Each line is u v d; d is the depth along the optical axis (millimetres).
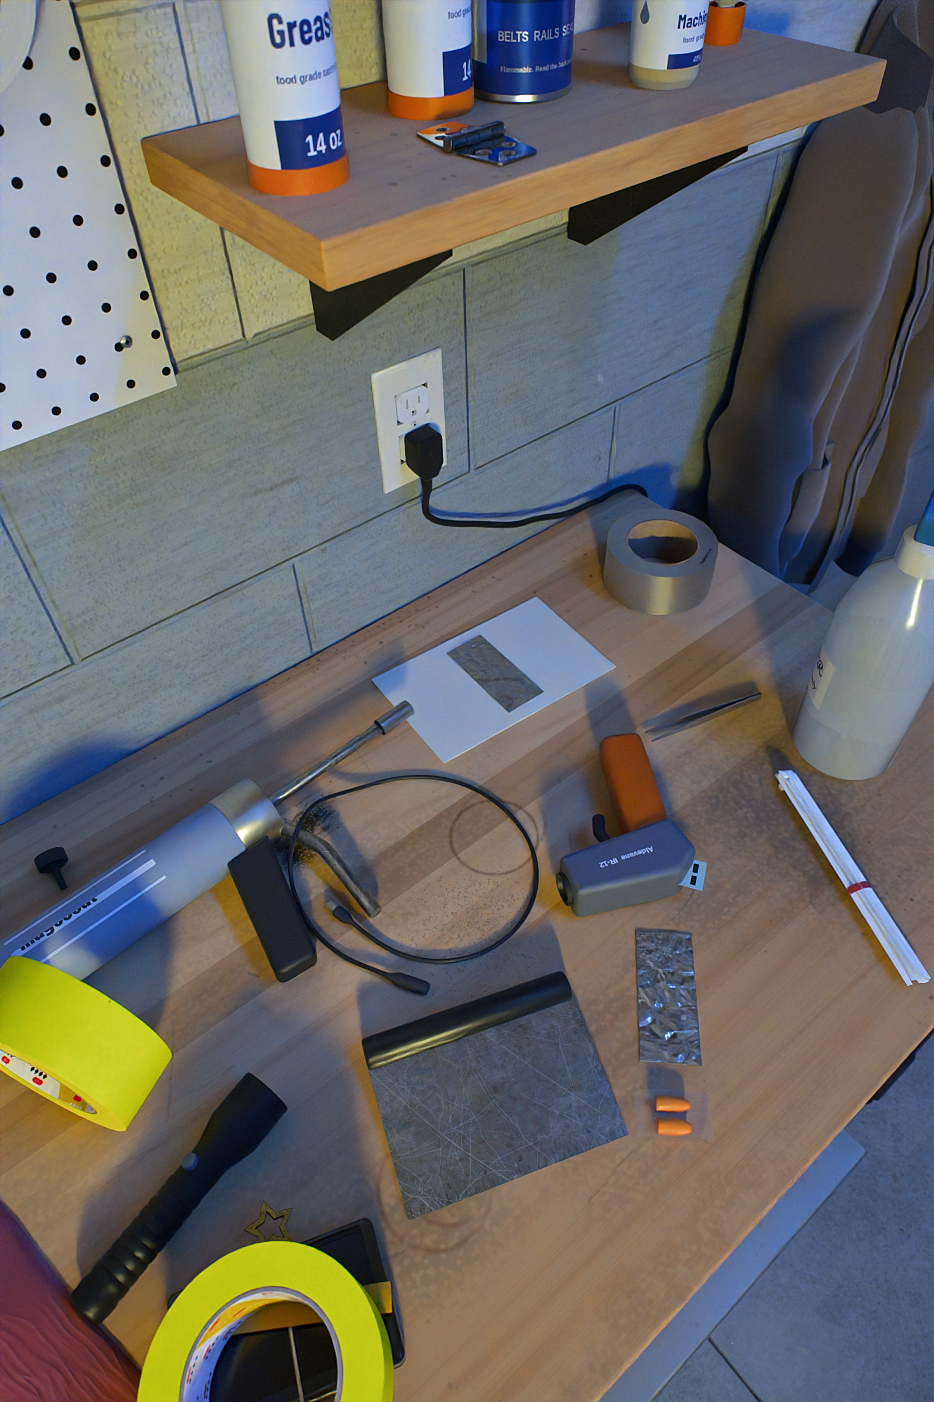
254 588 800
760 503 1088
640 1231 555
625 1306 529
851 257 906
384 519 854
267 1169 582
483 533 961
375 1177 578
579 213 771
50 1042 521
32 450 605
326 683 868
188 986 666
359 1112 604
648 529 955
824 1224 1345
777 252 931
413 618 927
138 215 564
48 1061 516
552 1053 621
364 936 690
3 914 708
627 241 849
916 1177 1385
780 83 588
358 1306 472
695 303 967
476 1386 505
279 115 445
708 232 915
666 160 543
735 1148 585
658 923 693
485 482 916
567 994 639
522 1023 632
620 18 705
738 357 1078
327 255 437
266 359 678
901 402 1184
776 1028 637
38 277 525
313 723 834
